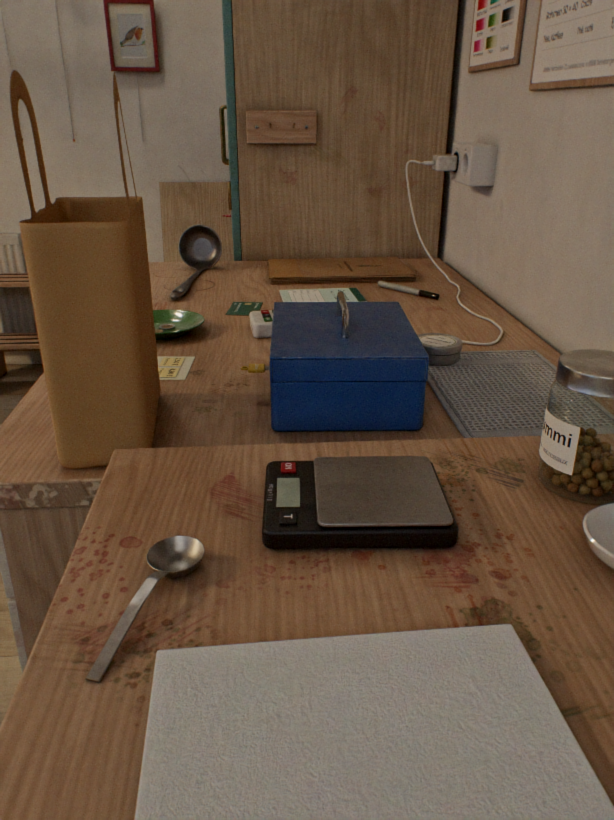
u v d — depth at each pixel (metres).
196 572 0.448
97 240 0.578
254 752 0.315
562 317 1.001
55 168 3.118
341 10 1.400
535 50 1.056
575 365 0.512
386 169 1.528
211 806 0.291
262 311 1.081
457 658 0.368
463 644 0.377
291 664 0.364
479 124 1.344
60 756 0.323
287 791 0.297
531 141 1.097
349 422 0.730
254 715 0.333
